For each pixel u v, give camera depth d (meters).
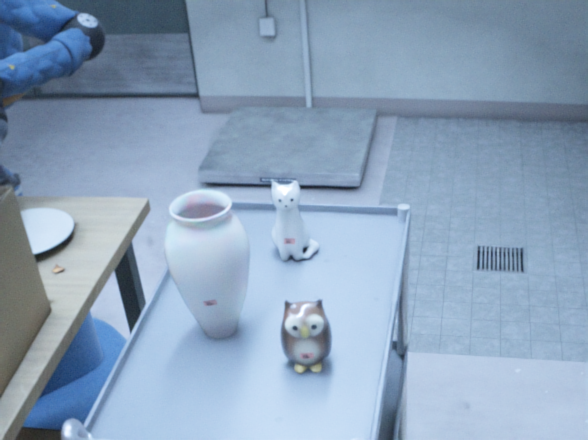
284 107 4.077
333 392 1.360
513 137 3.950
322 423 1.308
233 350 1.447
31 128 4.238
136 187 3.707
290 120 3.961
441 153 3.845
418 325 2.897
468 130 4.018
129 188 3.703
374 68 4.014
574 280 3.068
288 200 1.550
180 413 1.335
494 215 3.422
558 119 4.068
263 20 3.888
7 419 1.264
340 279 1.594
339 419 1.313
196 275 1.338
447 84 4.023
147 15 4.149
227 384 1.383
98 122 4.249
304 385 1.374
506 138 3.944
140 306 1.863
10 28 1.807
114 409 1.348
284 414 1.326
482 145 3.895
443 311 2.952
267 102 4.200
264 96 4.180
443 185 3.620
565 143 3.892
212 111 4.269
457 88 4.030
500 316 2.921
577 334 2.835
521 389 2.641
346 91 4.112
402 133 4.013
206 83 4.169
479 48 3.883
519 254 3.206
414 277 3.111
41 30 1.651
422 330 2.876
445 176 3.679
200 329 1.494
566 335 2.833
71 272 1.554
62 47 1.604
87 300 1.497
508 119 4.100
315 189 3.629
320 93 4.135
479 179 3.651
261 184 3.647
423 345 2.817
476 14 3.777
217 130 4.111
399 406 1.820
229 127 3.929
